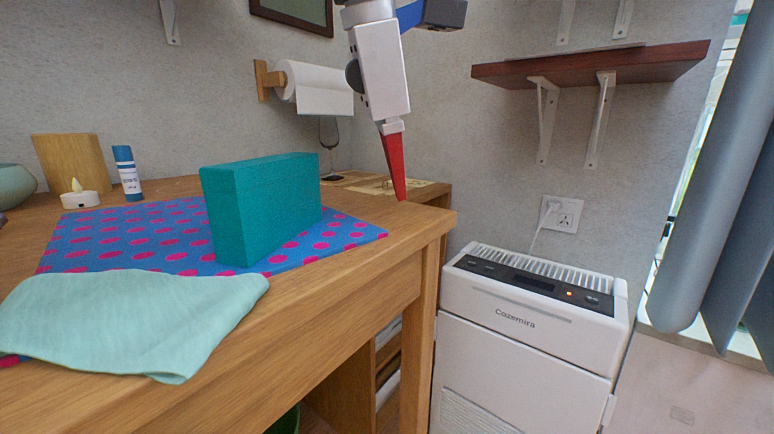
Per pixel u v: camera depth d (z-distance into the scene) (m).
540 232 0.746
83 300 0.183
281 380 0.234
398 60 0.271
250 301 0.185
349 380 0.736
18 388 0.134
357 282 0.256
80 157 0.447
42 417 0.121
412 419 0.497
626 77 0.495
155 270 0.230
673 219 0.671
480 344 0.638
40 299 0.176
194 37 0.631
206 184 0.220
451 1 0.267
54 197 0.451
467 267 0.643
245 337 0.177
